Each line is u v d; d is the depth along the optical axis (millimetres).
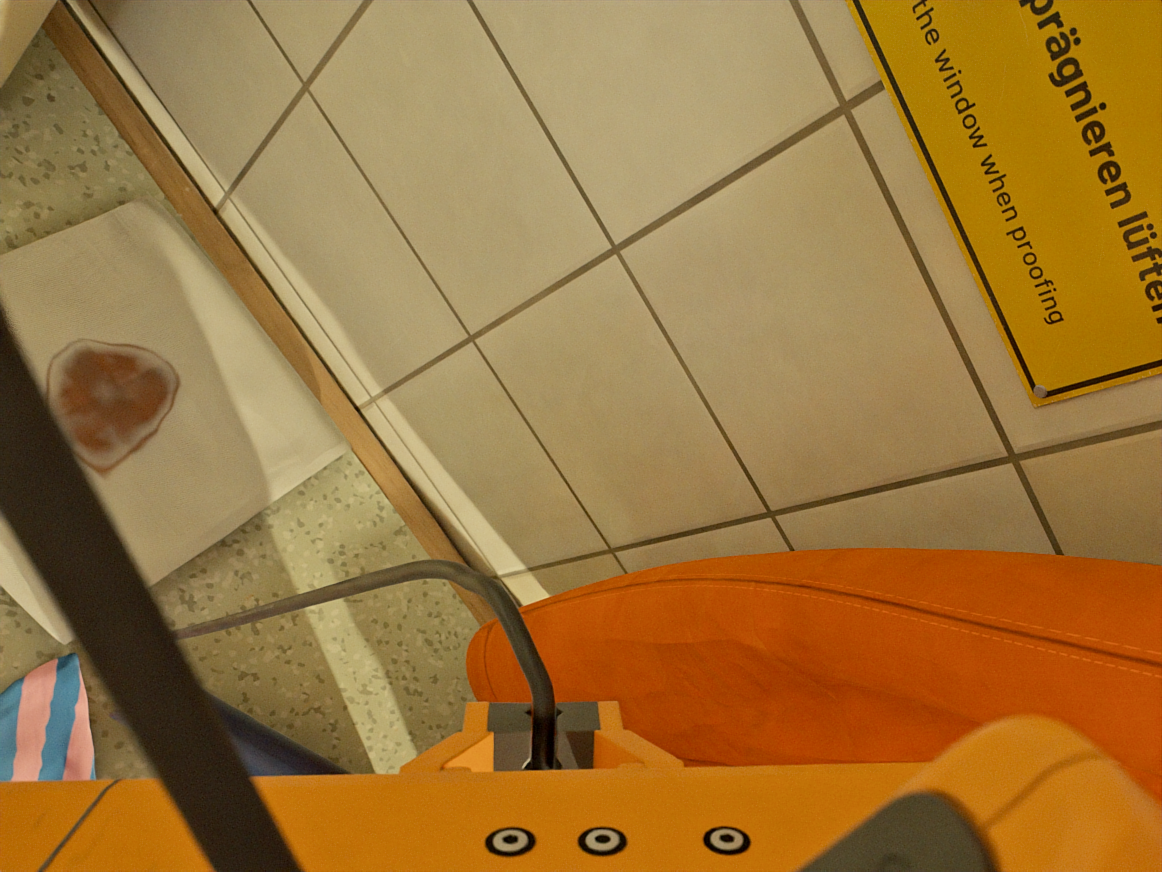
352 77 519
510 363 589
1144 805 77
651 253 473
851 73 365
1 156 593
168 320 621
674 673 437
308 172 590
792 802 189
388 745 709
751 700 420
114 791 171
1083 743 82
